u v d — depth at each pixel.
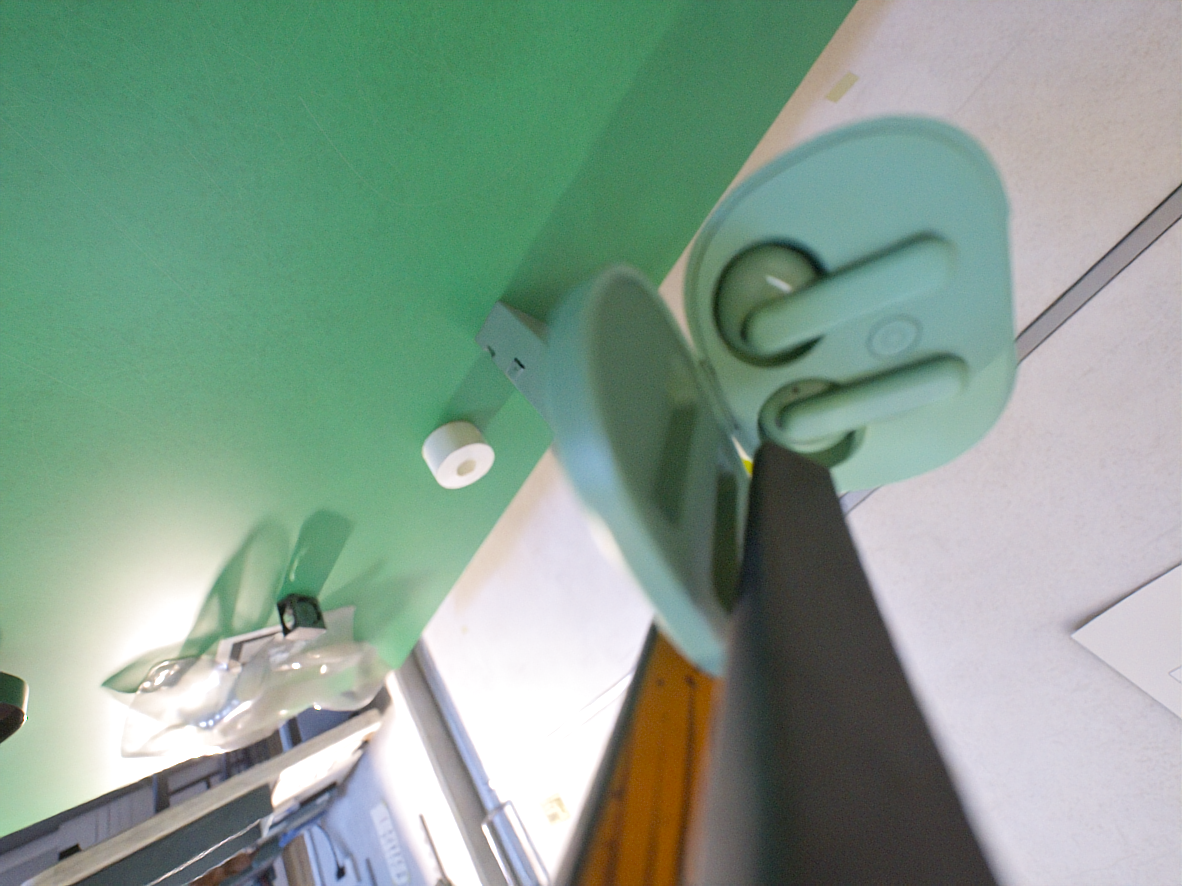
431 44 0.184
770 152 0.439
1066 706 0.286
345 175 0.201
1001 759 0.309
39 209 0.144
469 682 0.883
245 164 0.174
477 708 0.863
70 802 0.429
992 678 0.315
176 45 0.138
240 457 0.274
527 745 0.754
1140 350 0.265
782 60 0.314
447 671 0.943
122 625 0.307
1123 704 0.267
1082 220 0.283
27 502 0.209
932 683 0.342
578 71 0.232
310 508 0.350
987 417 0.054
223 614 0.373
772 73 0.318
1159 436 0.259
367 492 0.382
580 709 0.667
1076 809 0.279
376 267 0.244
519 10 0.194
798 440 0.063
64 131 0.136
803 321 0.052
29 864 1.556
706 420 0.059
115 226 0.161
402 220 0.234
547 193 0.279
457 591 0.913
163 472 0.247
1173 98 0.252
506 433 0.455
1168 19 0.251
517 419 0.449
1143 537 0.263
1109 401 0.275
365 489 0.377
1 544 0.214
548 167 0.265
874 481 0.066
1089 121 0.279
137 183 0.157
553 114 0.242
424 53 0.185
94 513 0.236
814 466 0.053
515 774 0.778
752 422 0.066
